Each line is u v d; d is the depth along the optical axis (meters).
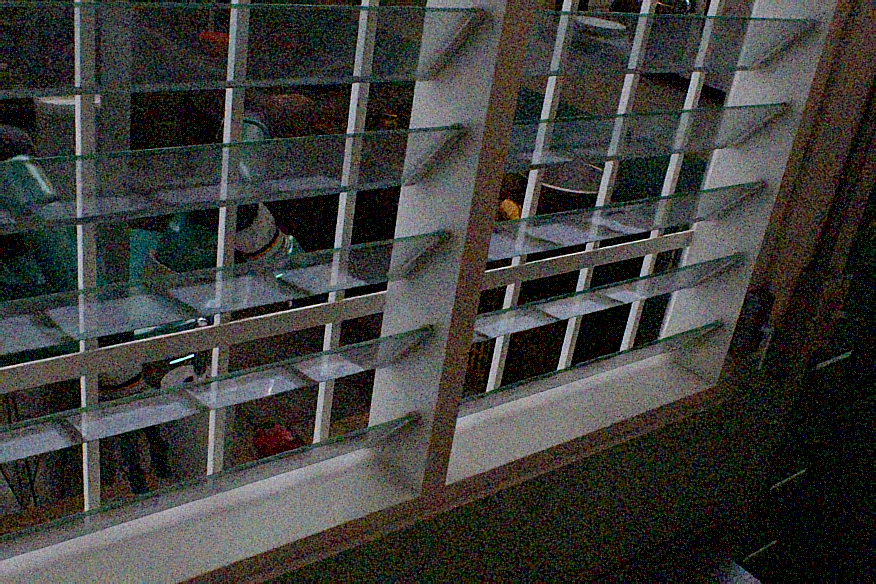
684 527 1.464
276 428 1.644
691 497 1.431
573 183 3.177
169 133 4.192
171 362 1.763
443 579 1.103
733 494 1.527
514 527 1.150
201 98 3.887
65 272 1.276
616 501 1.284
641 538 1.385
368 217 3.972
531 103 3.451
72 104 1.776
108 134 1.643
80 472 2.145
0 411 2.996
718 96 2.807
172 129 4.161
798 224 1.263
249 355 3.536
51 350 1.636
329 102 3.598
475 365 3.308
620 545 1.352
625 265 3.133
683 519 1.448
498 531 1.131
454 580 1.119
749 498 1.578
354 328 3.845
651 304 3.178
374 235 4.037
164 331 1.729
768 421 1.486
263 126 1.443
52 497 2.158
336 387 3.428
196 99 3.925
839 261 1.393
